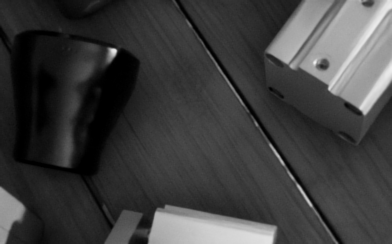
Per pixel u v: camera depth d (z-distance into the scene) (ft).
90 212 2.076
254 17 2.187
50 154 1.921
